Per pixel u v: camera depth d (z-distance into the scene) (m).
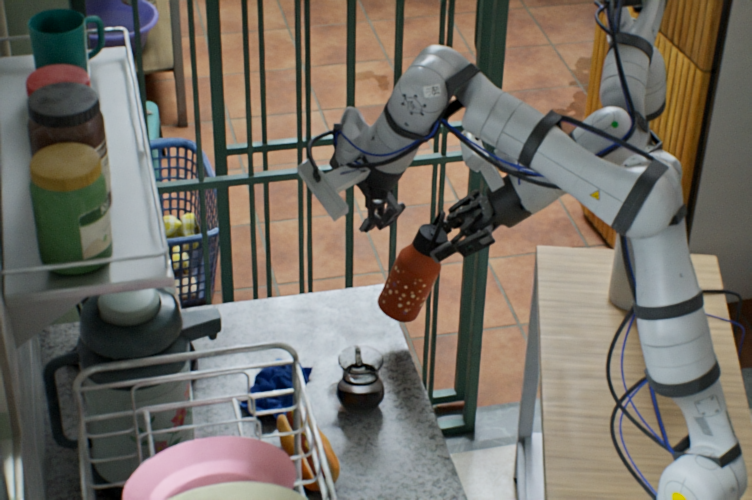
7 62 2.028
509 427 3.381
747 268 3.752
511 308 3.771
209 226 3.811
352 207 3.038
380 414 2.176
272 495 1.414
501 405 3.450
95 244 1.604
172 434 1.960
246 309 2.381
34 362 2.083
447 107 1.887
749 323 3.740
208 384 2.224
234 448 1.485
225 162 2.891
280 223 4.069
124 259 1.593
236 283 3.832
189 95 4.663
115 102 1.941
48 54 1.926
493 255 3.964
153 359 1.705
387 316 2.374
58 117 1.615
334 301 2.404
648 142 2.583
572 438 2.419
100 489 2.033
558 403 2.491
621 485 2.329
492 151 2.914
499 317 3.735
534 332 2.974
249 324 2.349
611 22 2.125
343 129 1.962
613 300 2.726
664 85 2.430
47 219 1.574
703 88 3.350
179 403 1.653
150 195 1.755
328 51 4.937
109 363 1.697
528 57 4.933
